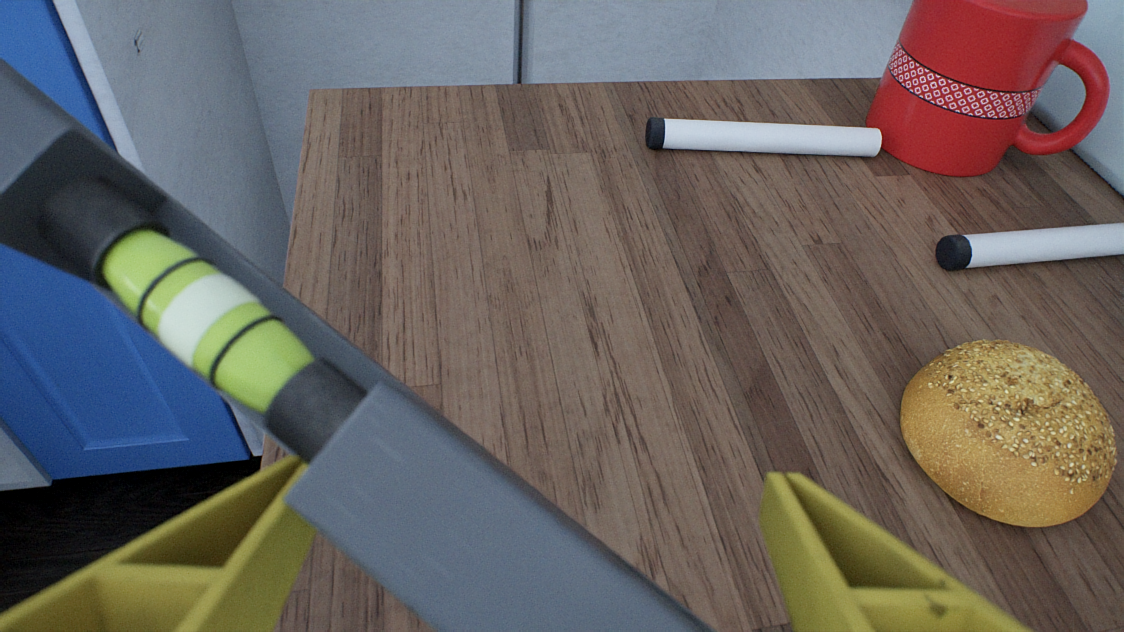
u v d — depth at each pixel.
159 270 0.084
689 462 0.261
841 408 0.284
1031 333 0.322
